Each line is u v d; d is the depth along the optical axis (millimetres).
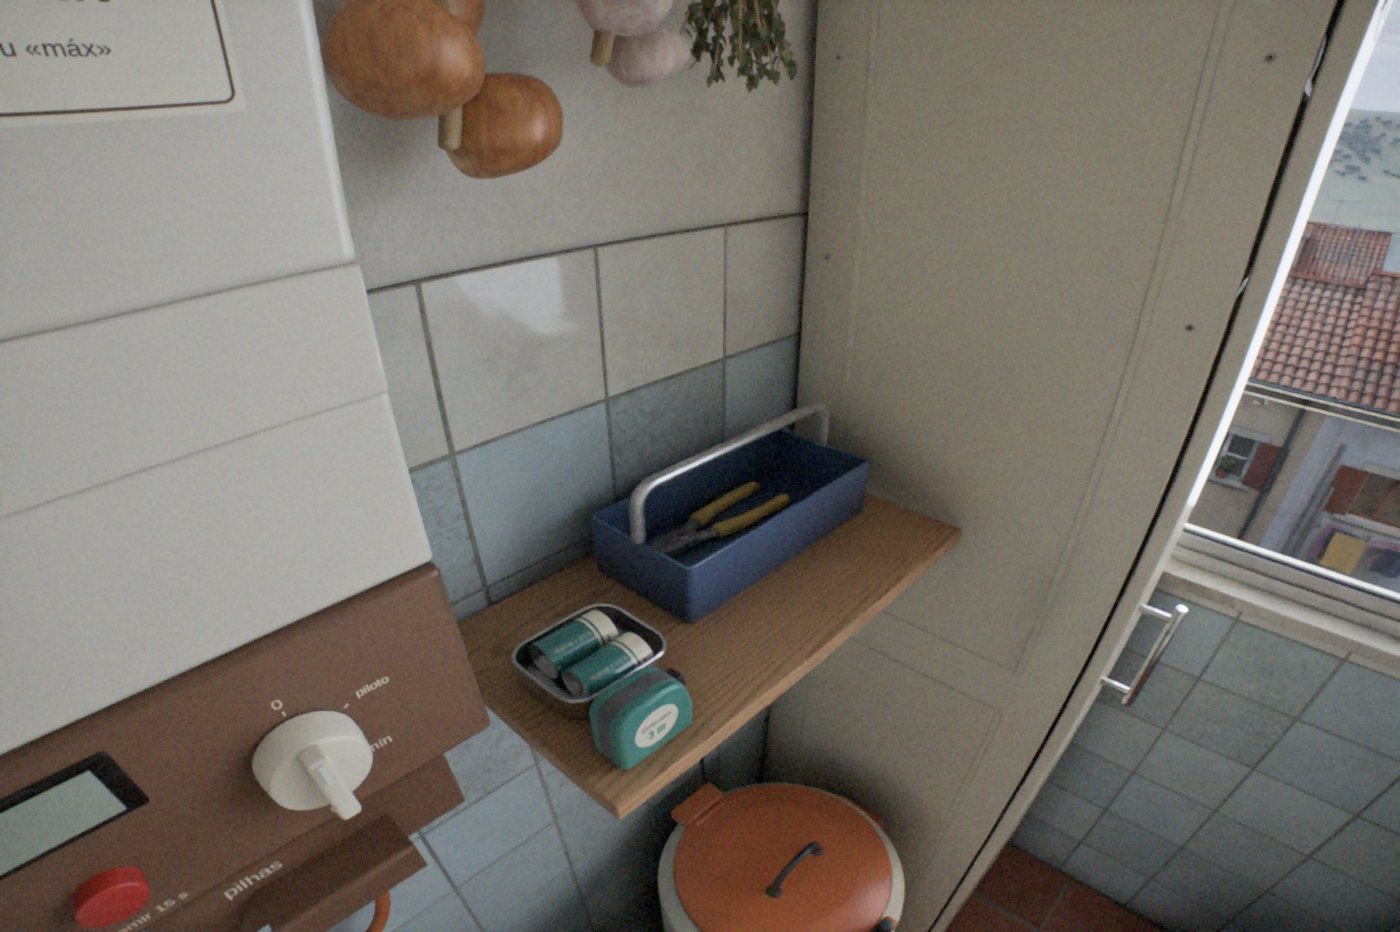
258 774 228
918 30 536
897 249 648
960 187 579
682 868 877
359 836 291
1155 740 1094
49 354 151
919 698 881
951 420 687
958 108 547
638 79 395
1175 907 1192
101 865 200
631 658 500
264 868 261
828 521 684
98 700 188
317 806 241
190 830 222
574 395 582
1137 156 472
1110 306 536
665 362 645
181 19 142
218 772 223
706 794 984
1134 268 510
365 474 234
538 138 355
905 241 638
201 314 175
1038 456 638
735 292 677
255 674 223
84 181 143
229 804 231
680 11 503
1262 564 908
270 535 215
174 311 170
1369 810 879
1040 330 587
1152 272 502
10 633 164
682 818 945
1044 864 1388
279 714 236
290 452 211
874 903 821
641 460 675
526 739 479
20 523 158
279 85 165
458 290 467
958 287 623
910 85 565
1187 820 1103
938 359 669
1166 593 989
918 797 967
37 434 155
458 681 298
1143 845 1190
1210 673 981
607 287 561
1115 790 1189
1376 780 857
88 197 144
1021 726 781
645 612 593
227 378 188
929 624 818
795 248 718
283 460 210
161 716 201
